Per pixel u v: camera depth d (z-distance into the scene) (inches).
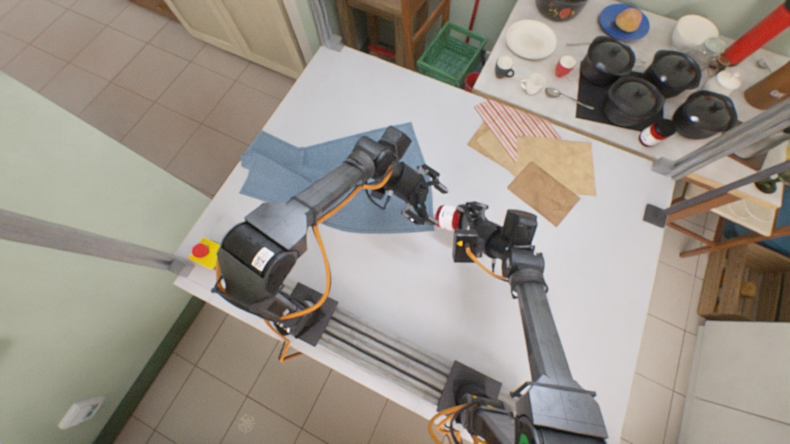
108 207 36.24
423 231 33.13
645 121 39.88
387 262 32.20
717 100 36.72
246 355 59.03
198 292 31.34
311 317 27.19
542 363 13.91
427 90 38.95
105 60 80.95
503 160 35.76
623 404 28.20
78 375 42.26
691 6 44.07
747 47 39.95
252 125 74.86
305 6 52.85
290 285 30.28
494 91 41.54
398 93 38.80
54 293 34.81
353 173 18.85
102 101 76.97
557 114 40.42
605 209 34.06
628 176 35.30
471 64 52.37
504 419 19.34
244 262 14.32
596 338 29.94
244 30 67.34
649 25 44.19
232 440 54.75
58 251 33.34
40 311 34.27
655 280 63.52
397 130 22.29
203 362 58.64
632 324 30.34
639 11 43.14
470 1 57.69
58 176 30.45
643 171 35.50
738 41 40.63
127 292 43.82
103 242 23.48
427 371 27.93
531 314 16.05
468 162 35.82
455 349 29.62
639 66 42.84
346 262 32.19
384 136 22.39
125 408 53.75
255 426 55.42
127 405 53.89
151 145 73.12
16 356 33.97
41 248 31.75
